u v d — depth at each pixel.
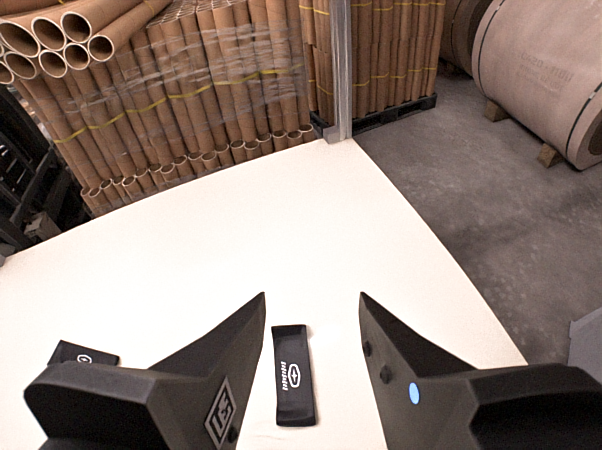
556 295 1.350
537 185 1.873
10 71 0.670
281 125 1.281
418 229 0.720
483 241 1.634
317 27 1.750
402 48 1.986
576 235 1.569
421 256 0.672
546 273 1.443
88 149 1.079
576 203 1.733
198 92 1.055
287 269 0.684
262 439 0.460
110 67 0.890
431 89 2.391
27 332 0.605
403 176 2.020
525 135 2.253
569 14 1.450
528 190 1.850
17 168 1.505
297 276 0.670
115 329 0.610
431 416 0.057
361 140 2.302
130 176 1.204
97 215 1.268
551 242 1.565
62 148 1.030
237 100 1.115
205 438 0.064
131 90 0.953
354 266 0.673
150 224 0.807
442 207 1.822
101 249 0.765
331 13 0.683
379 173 0.853
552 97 1.610
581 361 1.036
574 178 1.888
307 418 0.469
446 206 1.824
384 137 2.308
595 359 0.971
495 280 1.470
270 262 0.699
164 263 0.720
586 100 1.420
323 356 0.554
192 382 0.060
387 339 0.086
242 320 0.097
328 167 0.886
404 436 0.070
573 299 1.317
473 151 2.142
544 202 1.768
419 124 2.397
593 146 1.695
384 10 1.717
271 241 0.736
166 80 1.001
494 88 2.135
